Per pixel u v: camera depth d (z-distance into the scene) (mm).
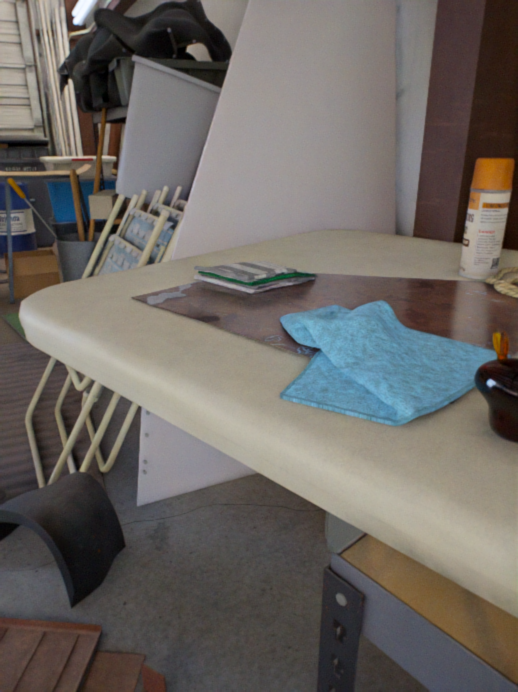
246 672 1093
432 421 463
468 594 370
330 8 1541
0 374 2478
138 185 2073
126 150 2017
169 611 1236
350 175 1678
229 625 1200
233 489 1670
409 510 378
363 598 391
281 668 1101
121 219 2057
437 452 418
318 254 1117
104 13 2457
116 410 2165
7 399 2233
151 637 1171
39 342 776
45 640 1160
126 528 1502
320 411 481
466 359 570
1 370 2511
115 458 1699
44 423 2053
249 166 1531
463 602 364
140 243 1760
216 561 1383
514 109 1339
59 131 5891
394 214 1779
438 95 1274
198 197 1485
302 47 1528
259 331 667
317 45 1547
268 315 729
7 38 5536
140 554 1407
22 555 1405
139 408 2181
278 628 1192
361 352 557
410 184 1808
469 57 1176
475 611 357
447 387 505
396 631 372
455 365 555
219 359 594
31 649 1135
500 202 868
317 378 538
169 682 1073
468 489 375
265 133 1532
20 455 1845
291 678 1081
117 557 1397
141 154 2026
